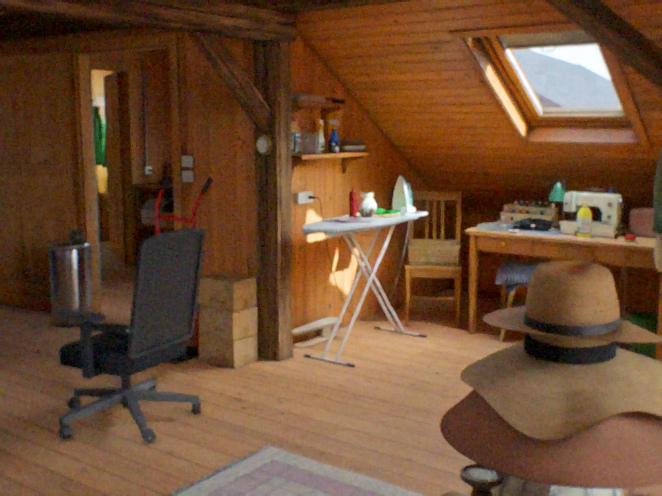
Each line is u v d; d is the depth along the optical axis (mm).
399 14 4603
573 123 5314
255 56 4823
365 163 5904
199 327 5002
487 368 1589
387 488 3265
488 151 5802
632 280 6220
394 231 6326
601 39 3887
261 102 4737
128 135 8090
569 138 5315
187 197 5384
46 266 6272
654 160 5180
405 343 5424
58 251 5762
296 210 5288
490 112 5286
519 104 5309
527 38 4689
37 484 3313
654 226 3507
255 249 5075
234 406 4222
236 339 4851
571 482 1377
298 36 5142
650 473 1392
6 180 6349
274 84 4760
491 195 6491
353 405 4238
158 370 4833
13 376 4720
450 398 4345
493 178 6186
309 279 5474
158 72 8325
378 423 3985
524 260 6733
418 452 3636
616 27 3849
